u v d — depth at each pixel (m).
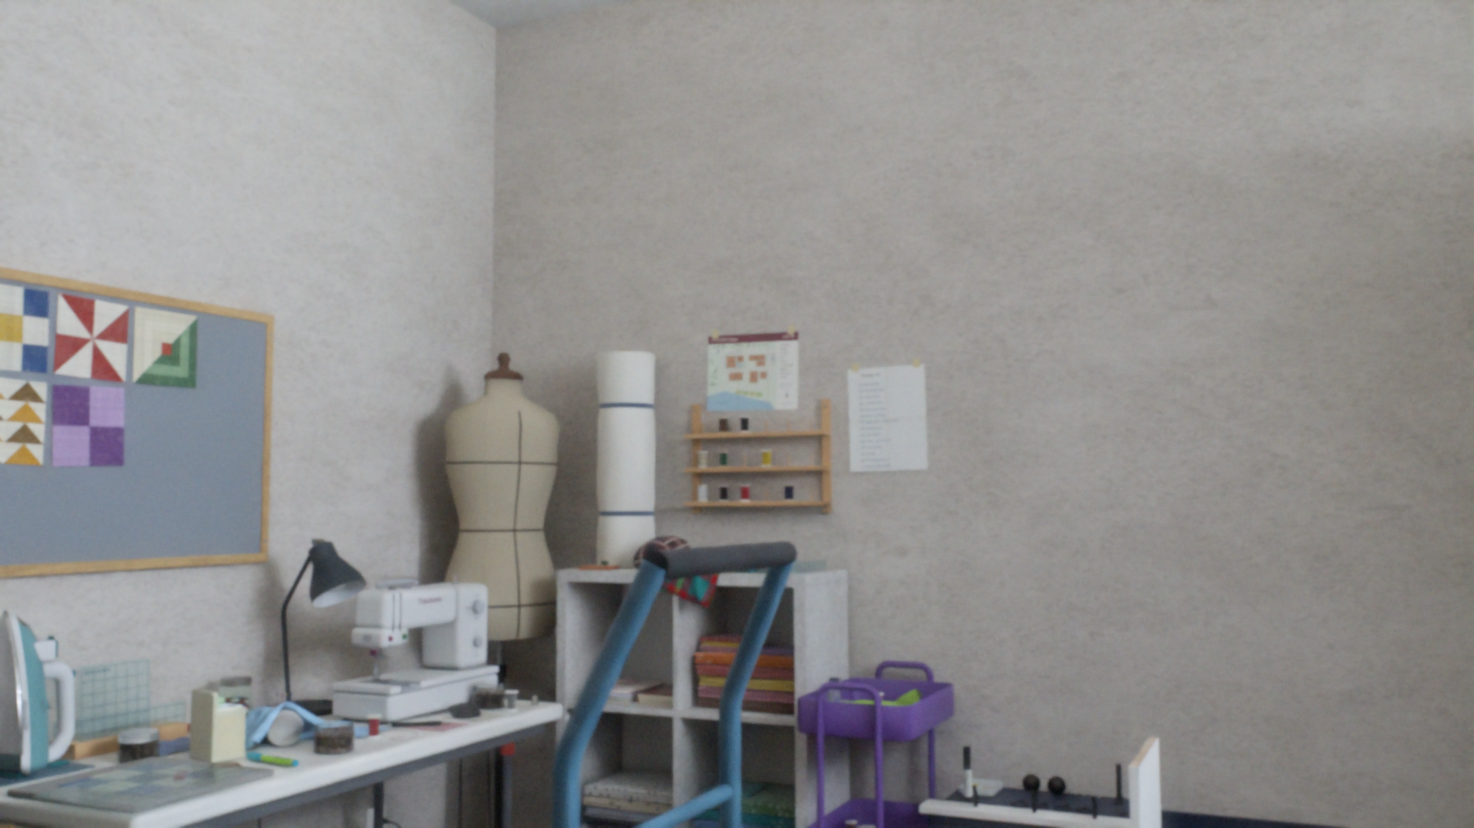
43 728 2.225
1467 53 2.780
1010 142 3.207
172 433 2.742
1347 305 2.848
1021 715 3.095
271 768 2.284
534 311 3.798
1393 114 2.835
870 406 3.317
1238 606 2.901
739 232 3.520
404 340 3.486
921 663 3.164
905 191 3.319
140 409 2.669
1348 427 2.830
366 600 2.795
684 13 3.646
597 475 3.453
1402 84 2.831
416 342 3.533
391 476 3.417
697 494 3.506
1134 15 3.096
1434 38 2.810
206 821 2.086
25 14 2.481
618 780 3.345
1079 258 3.112
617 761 3.513
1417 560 2.753
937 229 3.274
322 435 3.185
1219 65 3.003
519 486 3.407
